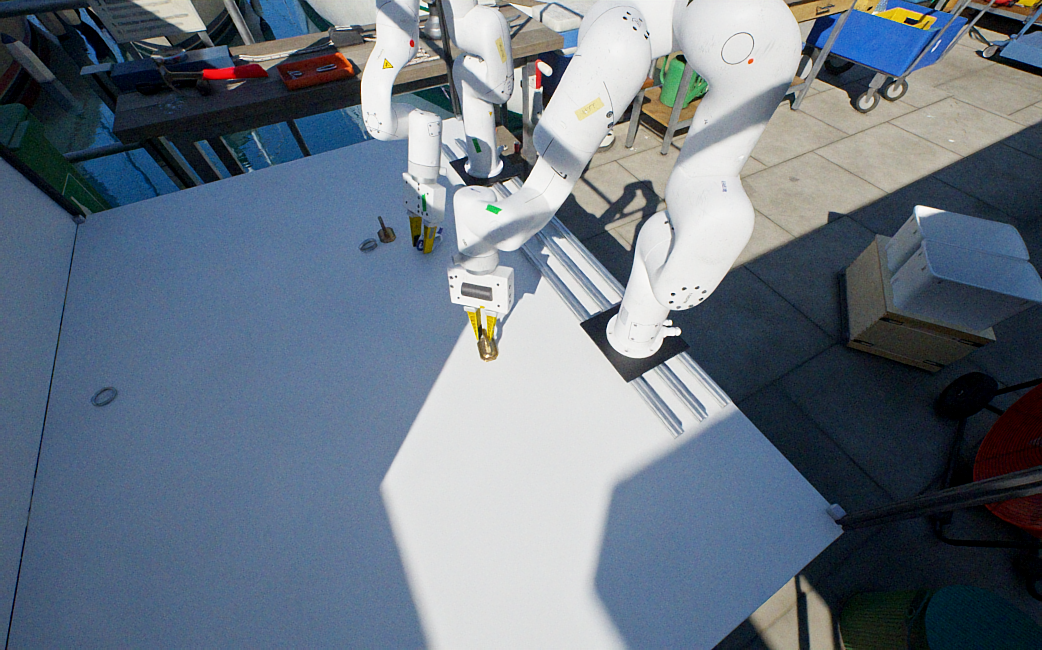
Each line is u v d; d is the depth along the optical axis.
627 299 0.733
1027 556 1.256
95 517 0.663
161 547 0.636
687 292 0.556
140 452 0.728
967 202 2.410
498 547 0.636
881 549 1.304
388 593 0.599
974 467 1.355
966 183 2.528
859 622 1.116
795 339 1.806
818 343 1.792
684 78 2.326
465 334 0.887
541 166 0.604
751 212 0.462
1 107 1.206
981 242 1.631
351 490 0.688
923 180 2.547
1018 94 3.275
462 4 0.850
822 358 1.745
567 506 0.673
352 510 0.669
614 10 0.402
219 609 0.588
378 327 0.898
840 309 1.911
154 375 0.824
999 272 1.488
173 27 1.531
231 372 0.829
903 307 1.550
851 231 2.251
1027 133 2.899
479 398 0.793
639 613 0.585
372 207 1.159
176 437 0.745
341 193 1.200
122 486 0.692
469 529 0.652
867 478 1.439
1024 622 0.920
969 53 3.792
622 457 0.722
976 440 1.523
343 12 5.064
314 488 0.690
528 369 0.833
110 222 1.119
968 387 1.519
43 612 0.586
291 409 0.779
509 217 0.567
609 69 0.398
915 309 1.537
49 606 0.590
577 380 0.817
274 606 0.590
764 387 1.660
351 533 0.648
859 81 3.425
